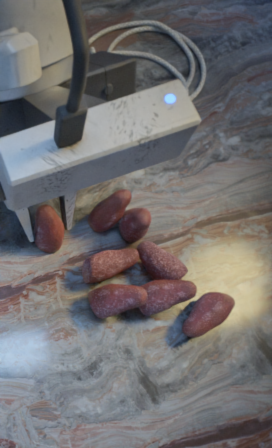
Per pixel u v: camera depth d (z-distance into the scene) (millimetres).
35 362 320
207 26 400
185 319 327
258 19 401
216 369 317
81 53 119
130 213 314
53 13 201
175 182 358
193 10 405
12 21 198
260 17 402
